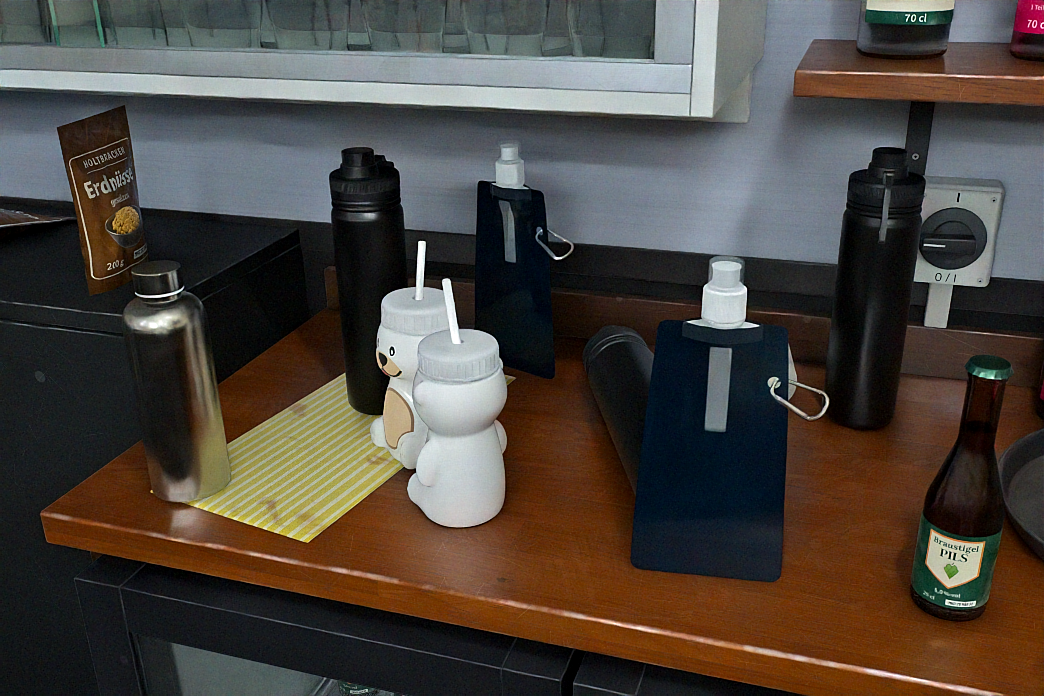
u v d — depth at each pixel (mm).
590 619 789
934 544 760
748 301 1235
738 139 1166
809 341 1210
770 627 773
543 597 811
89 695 1364
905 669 729
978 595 764
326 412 1114
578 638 799
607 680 801
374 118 1297
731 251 1218
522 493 957
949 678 720
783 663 748
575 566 849
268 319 1341
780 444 775
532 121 1234
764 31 1104
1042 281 1119
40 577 1302
